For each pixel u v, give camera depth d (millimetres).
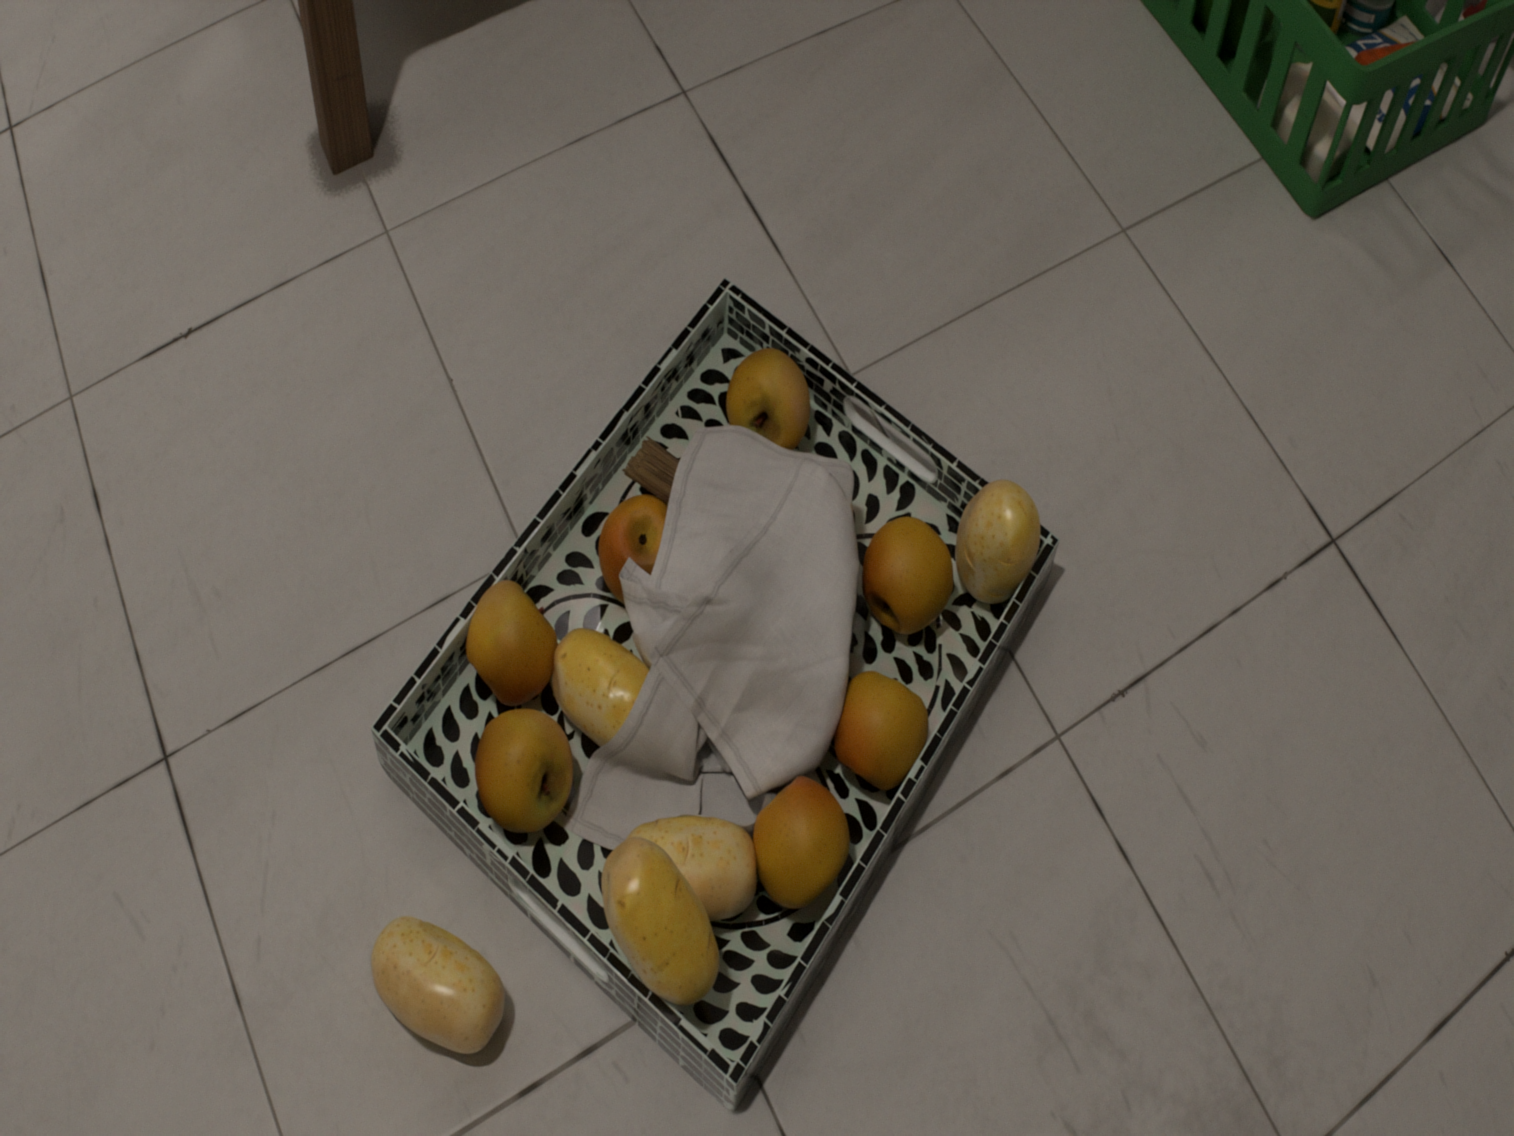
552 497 1247
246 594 1248
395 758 1143
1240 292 1471
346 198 1450
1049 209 1500
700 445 1250
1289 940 1169
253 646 1227
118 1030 1074
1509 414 1431
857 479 1330
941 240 1471
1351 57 1388
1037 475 1353
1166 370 1419
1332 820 1219
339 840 1157
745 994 1119
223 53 1536
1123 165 1537
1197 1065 1120
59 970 1090
